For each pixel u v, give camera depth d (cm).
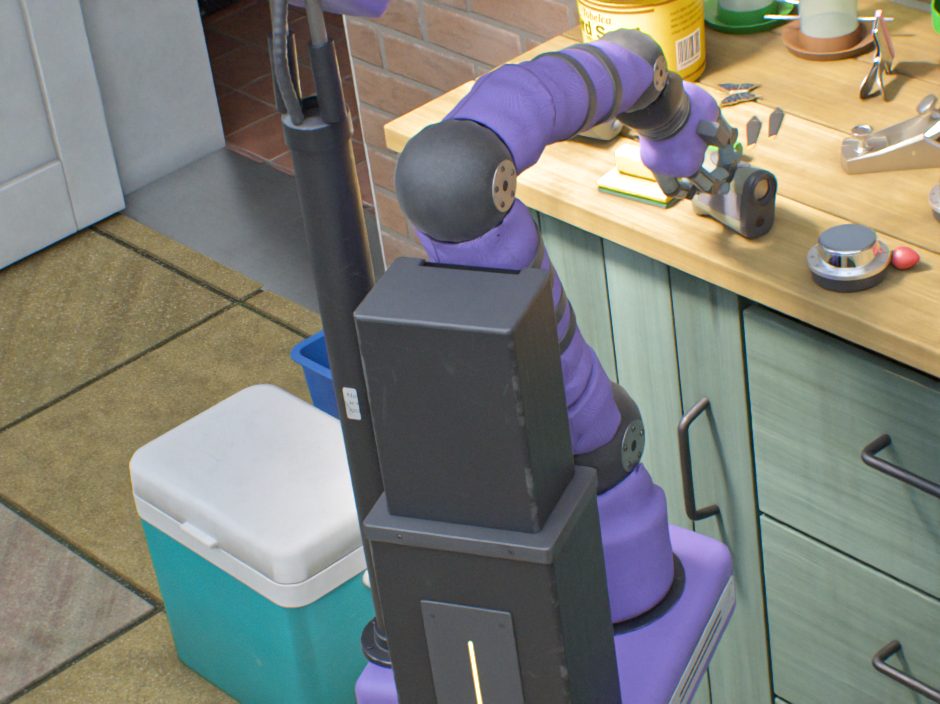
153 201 478.5
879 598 261.5
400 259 208.0
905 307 241.8
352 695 335.0
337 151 210.7
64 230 468.1
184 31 479.1
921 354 236.5
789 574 271.6
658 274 265.9
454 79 376.6
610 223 264.5
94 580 377.9
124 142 478.1
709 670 291.8
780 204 261.9
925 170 263.9
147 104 478.8
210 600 340.2
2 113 452.7
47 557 384.6
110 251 465.1
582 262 275.4
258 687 341.4
